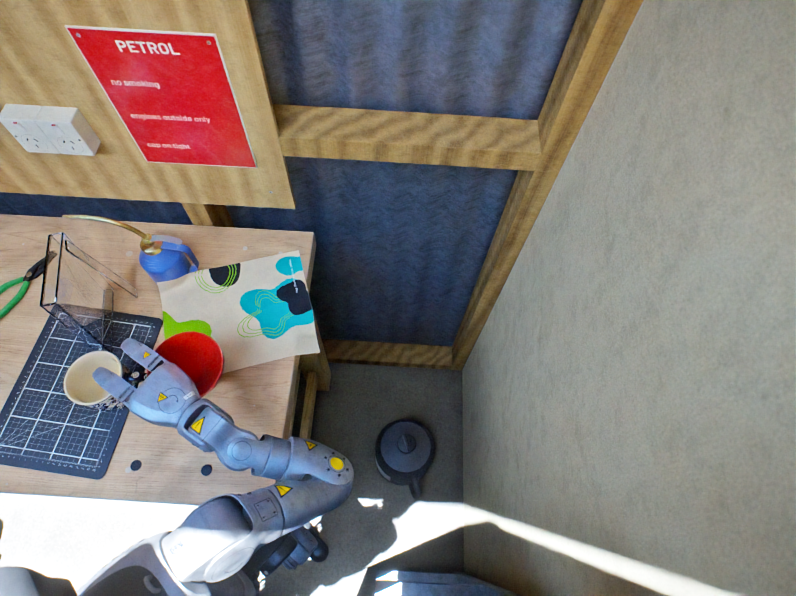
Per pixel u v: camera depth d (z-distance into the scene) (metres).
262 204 0.969
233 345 0.916
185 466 0.816
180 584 0.532
